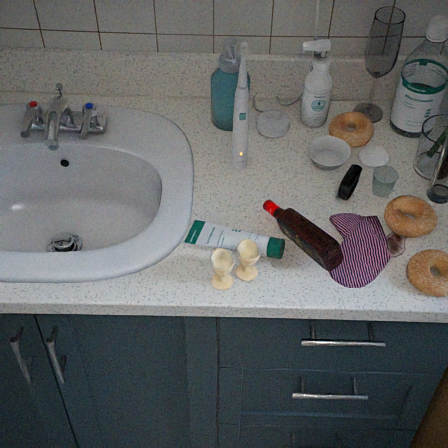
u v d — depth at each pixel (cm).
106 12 133.7
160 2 131.8
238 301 113.7
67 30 136.8
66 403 144.6
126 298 113.8
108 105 141.7
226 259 113.5
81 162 137.5
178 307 113.7
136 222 141.0
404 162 134.3
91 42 138.6
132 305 113.5
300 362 131.1
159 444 160.7
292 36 136.7
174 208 124.4
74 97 145.1
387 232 123.3
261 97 145.4
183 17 134.0
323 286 115.8
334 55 139.2
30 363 129.4
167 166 131.0
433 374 133.3
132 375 137.5
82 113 137.5
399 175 132.1
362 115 138.5
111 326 124.5
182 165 131.2
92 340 128.0
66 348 128.7
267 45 138.3
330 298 114.3
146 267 117.4
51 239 139.2
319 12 132.9
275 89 143.8
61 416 149.0
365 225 122.1
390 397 142.0
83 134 128.3
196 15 133.7
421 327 121.4
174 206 124.7
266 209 123.9
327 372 133.7
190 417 148.8
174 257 119.2
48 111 128.0
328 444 159.0
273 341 125.8
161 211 124.0
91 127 135.3
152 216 138.6
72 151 135.7
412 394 139.1
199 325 122.4
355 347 126.8
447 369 142.7
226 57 129.7
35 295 114.1
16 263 116.3
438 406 152.4
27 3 132.8
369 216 125.3
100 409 148.3
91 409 146.5
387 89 143.5
